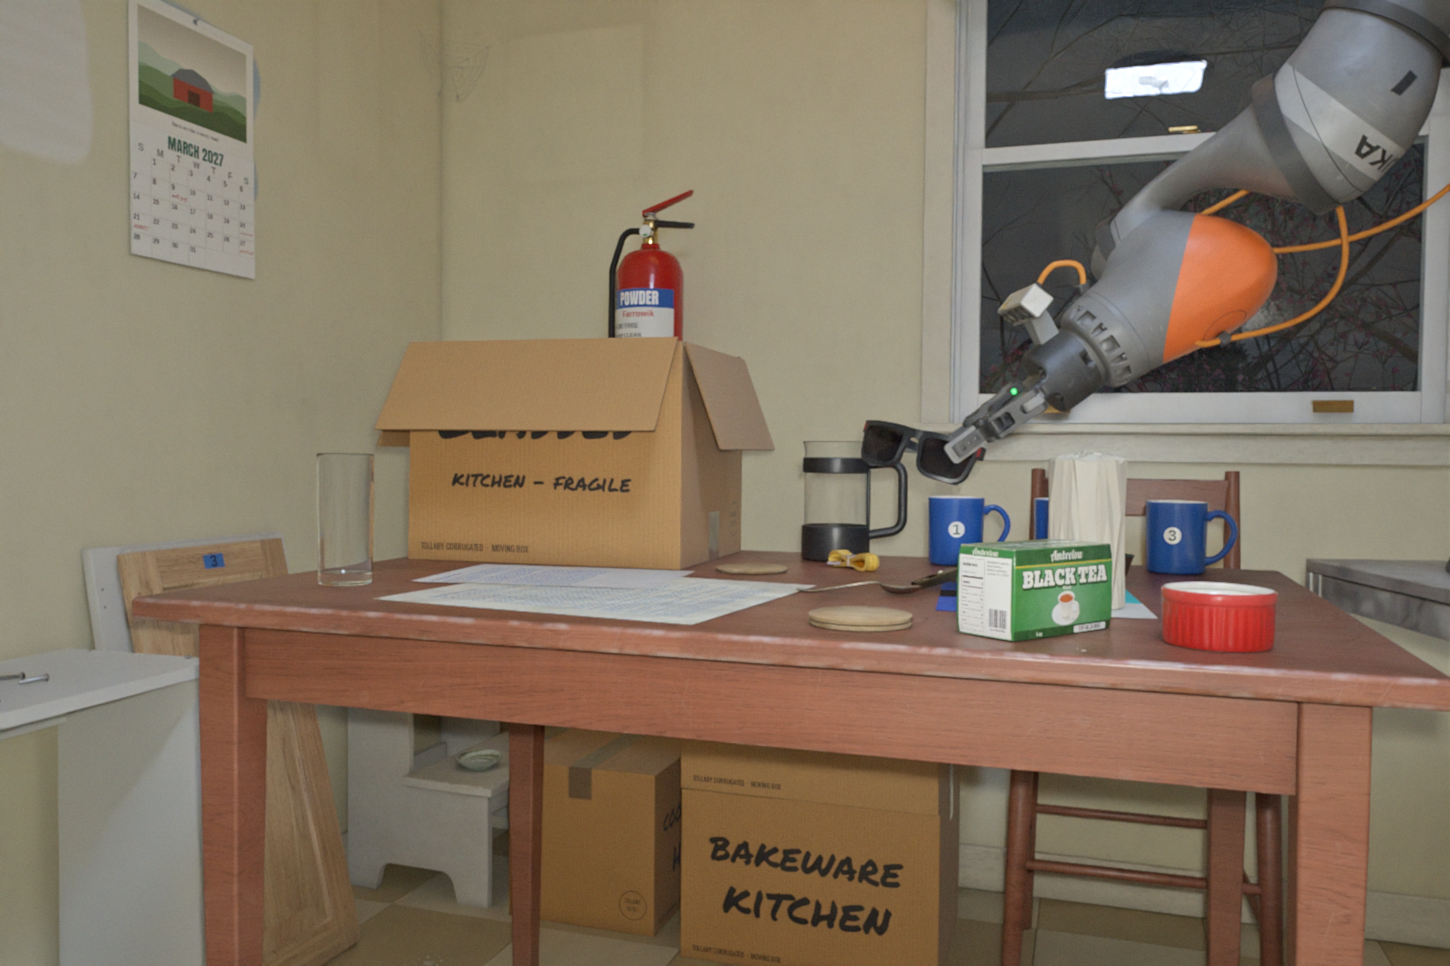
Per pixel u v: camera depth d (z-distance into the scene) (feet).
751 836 6.425
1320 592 4.543
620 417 4.612
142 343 6.058
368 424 7.962
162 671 4.988
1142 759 2.991
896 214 7.710
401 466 8.352
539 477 5.001
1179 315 3.592
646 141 8.262
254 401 6.875
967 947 6.740
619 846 6.884
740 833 6.444
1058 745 3.057
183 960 5.326
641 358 4.769
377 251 8.024
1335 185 3.335
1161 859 7.291
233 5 6.646
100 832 5.441
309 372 7.353
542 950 6.644
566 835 6.994
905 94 7.670
